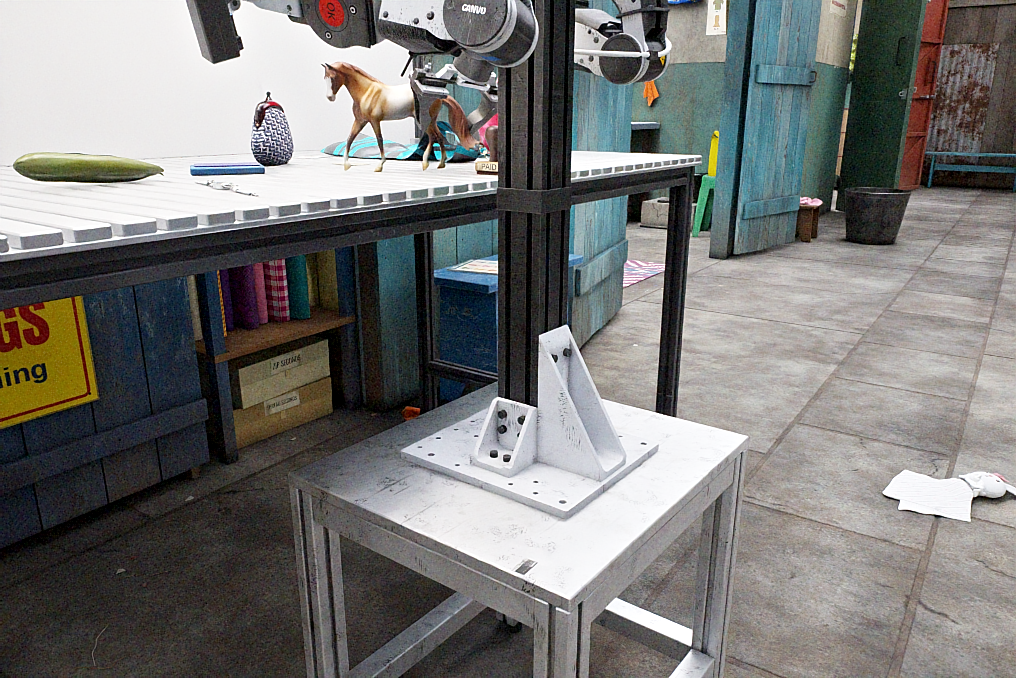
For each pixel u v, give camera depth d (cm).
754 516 173.6
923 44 834.4
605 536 77.7
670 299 164.0
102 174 92.0
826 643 132.3
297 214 75.8
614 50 90.4
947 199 800.3
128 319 166.8
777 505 178.5
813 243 532.4
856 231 529.8
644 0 87.5
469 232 251.1
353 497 85.5
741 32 435.4
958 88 905.2
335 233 82.5
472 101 240.7
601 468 86.9
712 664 108.3
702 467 92.8
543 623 70.7
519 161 83.3
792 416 230.6
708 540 104.8
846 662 127.7
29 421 153.2
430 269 205.5
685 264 161.7
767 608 141.5
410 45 67.0
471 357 232.3
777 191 490.4
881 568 154.0
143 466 175.9
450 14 61.9
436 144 133.6
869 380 261.6
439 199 92.6
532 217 85.1
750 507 177.6
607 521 80.6
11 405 148.9
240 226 70.7
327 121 174.2
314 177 103.6
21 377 149.5
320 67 169.9
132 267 64.9
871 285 404.8
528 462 90.6
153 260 66.3
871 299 374.1
